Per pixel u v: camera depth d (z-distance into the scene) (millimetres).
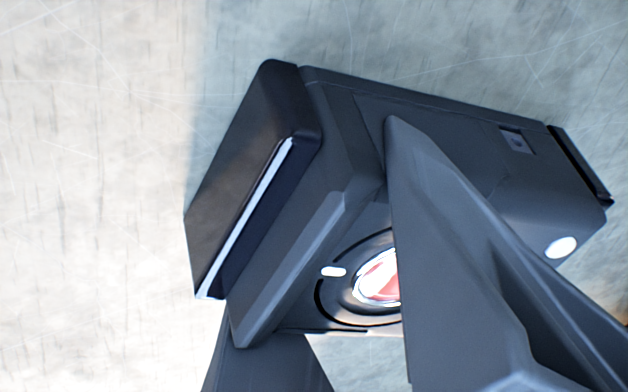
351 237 159
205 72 163
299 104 154
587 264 277
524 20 173
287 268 157
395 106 170
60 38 148
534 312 122
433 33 170
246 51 161
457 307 106
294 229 155
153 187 188
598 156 223
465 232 140
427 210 126
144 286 222
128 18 148
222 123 176
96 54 153
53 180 178
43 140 168
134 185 186
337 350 285
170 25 151
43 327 226
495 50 179
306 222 150
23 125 163
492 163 170
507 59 182
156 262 214
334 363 293
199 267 181
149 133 174
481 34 173
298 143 147
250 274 173
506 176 170
